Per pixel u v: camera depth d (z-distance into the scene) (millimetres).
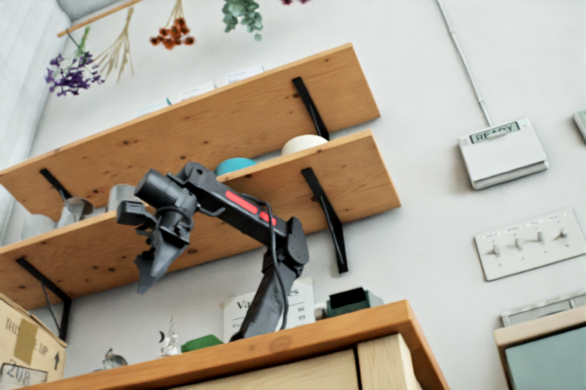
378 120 1638
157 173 1183
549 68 1530
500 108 1510
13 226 1951
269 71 1513
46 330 1267
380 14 1923
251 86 1529
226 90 1534
